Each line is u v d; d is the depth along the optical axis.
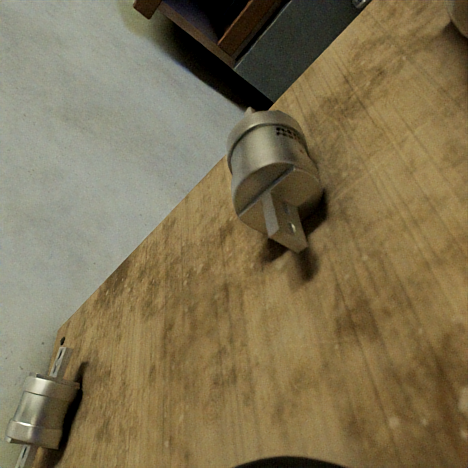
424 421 0.084
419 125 0.116
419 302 0.095
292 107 0.173
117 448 0.173
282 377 0.118
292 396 0.112
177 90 0.742
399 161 0.116
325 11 0.759
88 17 0.674
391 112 0.126
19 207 0.359
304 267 0.129
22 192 0.371
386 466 0.086
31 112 0.443
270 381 0.121
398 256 0.104
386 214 0.112
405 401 0.088
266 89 0.861
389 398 0.091
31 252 0.340
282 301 0.130
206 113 0.769
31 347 0.294
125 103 0.589
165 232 0.224
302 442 0.104
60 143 0.445
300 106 0.168
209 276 0.171
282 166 0.120
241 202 0.129
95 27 0.669
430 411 0.083
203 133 0.707
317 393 0.106
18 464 0.208
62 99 0.494
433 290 0.093
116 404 0.189
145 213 0.471
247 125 0.136
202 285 0.172
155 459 0.149
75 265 0.362
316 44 0.802
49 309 0.321
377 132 0.128
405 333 0.094
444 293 0.091
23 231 0.347
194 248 0.191
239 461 0.118
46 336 0.306
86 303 0.280
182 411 0.148
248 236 0.160
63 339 0.285
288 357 0.119
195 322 0.165
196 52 0.944
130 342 0.203
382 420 0.090
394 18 0.144
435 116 0.113
